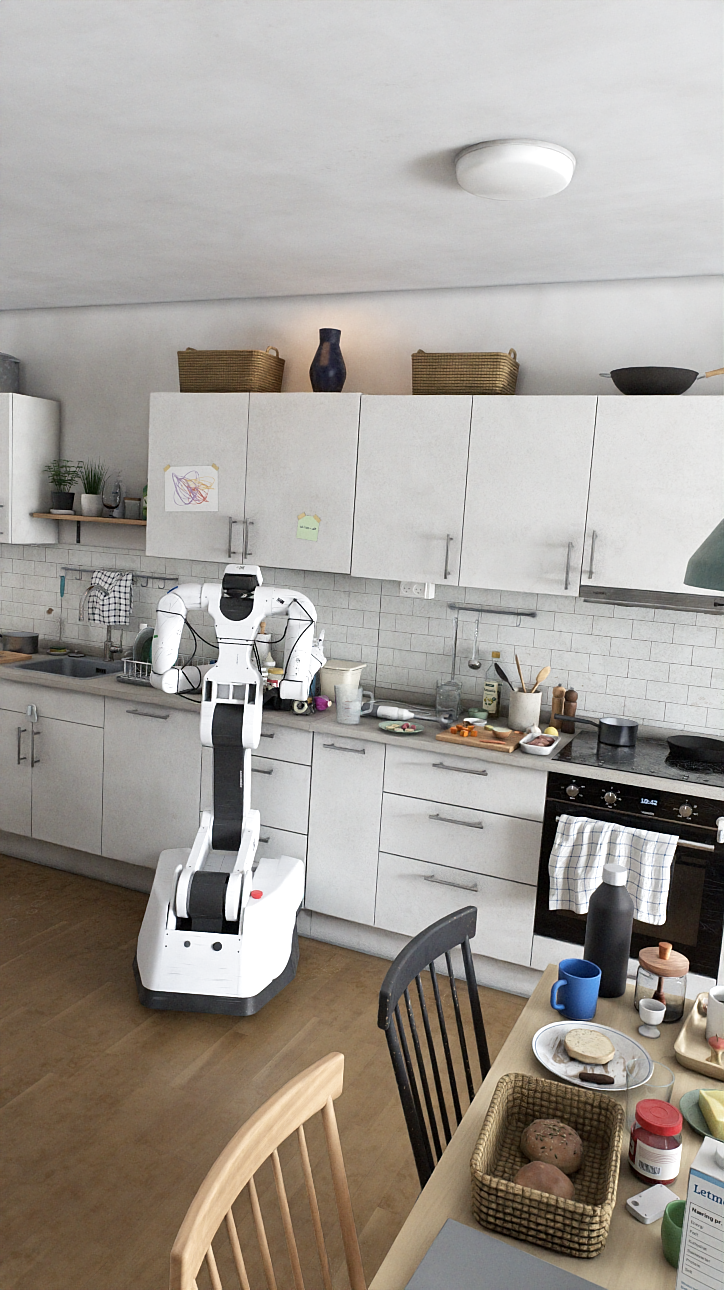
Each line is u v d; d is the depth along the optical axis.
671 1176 1.331
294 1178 2.336
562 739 3.416
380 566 3.561
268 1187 2.300
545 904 3.161
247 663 3.214
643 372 3.094
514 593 3.679
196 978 2.977
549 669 3.413
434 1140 1.713
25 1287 1.967
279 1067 2.798
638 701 3.518
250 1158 1.186
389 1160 2.422
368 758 3.390
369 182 2.553
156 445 3.941
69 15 1.764
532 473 3.276
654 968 1.772
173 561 4.356
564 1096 1.425
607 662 3.552
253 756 3.600
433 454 3.424
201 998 2.971
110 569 4.519
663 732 3.486
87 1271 2.017
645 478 3.117
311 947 3.582
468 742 3.229
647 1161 1.331
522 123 2.119
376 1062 2.853
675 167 2.321
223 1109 2.587
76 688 3.905
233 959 2.984
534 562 3.306
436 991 1.811
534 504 3.284
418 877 3.354
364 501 3.561
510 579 3.350
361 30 1.755
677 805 2.941
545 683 3.663
